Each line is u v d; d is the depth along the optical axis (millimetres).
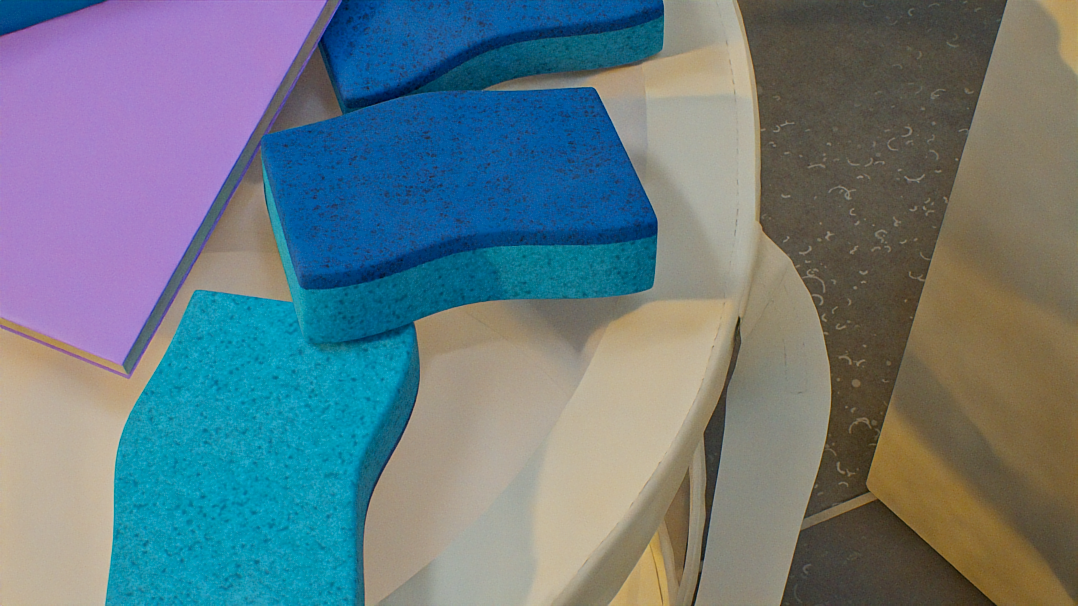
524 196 639
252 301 645
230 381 632
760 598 709
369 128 661
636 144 698
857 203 1217
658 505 657
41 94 673
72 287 644
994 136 843
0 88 674
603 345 665
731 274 673
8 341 673
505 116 666
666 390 656
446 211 633
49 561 640
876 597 1112
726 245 679
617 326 668
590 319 671
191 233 649
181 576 604
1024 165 840
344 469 619
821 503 1136
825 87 1252
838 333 1180
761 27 1270
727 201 686
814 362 710
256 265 683
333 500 614
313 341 630
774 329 696
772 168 1227
